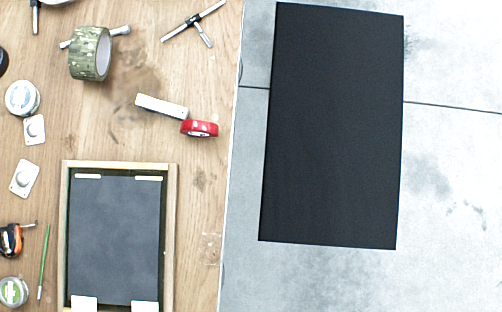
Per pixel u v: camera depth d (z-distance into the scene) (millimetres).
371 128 1889
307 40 1927
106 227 953
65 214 967
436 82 1911
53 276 972
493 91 1907
